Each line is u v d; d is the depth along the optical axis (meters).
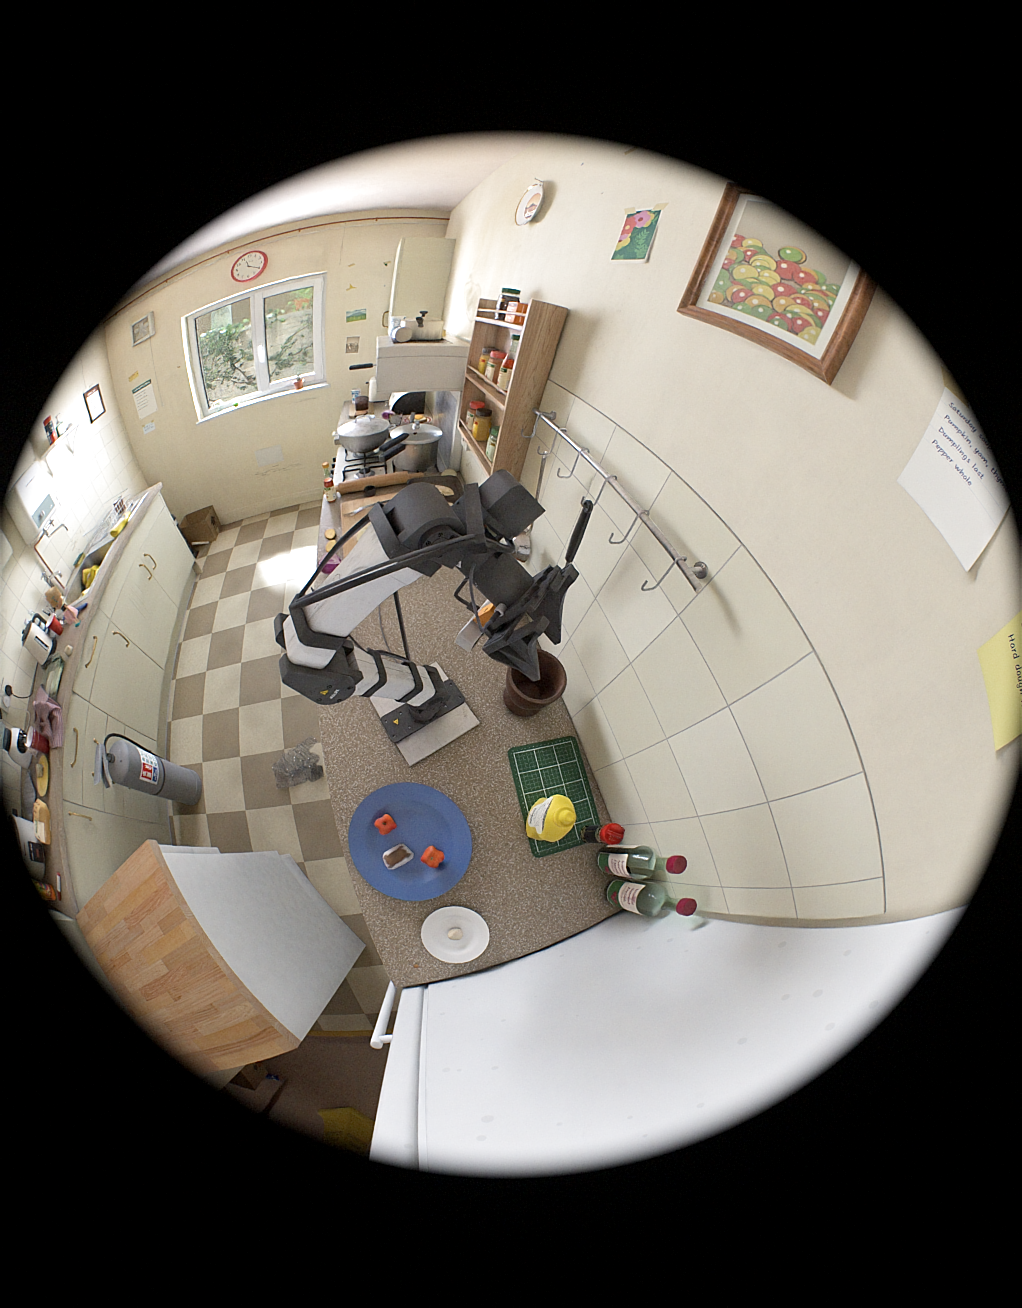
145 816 0.737
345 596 0.294
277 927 0.611
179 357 0.643
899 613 0.135
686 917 0.417
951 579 0.069
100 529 0.755
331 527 0.995
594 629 0.644
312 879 1.100
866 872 0.136
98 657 0.639
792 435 0.190
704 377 0.253
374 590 0.308
